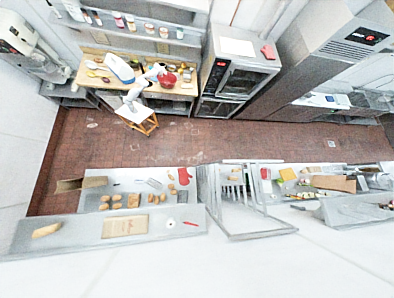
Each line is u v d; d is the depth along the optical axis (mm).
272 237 773
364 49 1157
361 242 701
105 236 729
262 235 722
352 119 3177
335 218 891
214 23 1334
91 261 607
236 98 1868
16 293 455
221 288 453
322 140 3237
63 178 1929
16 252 661
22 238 681
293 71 1405
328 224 884
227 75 1409
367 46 1131
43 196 1820
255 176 1599
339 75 2207
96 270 551
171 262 587
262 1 1196
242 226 929
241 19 1336
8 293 455
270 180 1624
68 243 711
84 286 475
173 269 545
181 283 477
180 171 1426
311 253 623
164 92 1713
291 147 2973
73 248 696
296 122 3241
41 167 1803
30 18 1281
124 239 765
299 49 1292
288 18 1338
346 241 713
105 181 1252
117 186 1285
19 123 1548
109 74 1612
